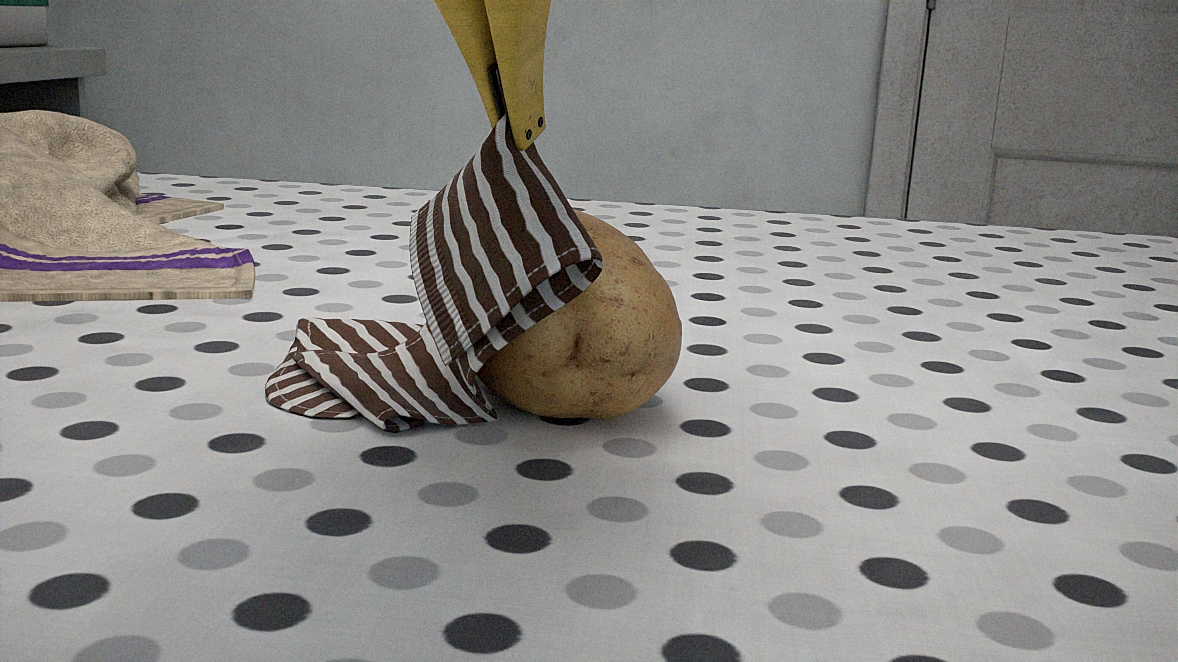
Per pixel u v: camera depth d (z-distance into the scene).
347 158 1.730
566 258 0.383
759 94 1.630
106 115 1.760
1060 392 0.498
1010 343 0.574
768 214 0.932
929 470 0.403
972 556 0.338
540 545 0.332
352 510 0.349
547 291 0.404
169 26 1.712
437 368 0.457
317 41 1.690
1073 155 1.602
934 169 1.628
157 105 1.746
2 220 0.627
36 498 0.347
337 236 0.763
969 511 0.370
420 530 0.338
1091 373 0.529
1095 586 0.322
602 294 0.405
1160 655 0.287
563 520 0.349
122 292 0.576
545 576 0.314
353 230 0.785
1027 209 1.630
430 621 0.288
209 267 0.630
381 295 0.612
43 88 1.638
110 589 0.296
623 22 1.628
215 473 0.372
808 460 0.407
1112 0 1.551
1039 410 0.473
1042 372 0.527
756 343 0.553
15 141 0.698
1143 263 0.800
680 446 0.415
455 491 0.367
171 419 0.418
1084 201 1.618
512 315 0.405
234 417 0.423
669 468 0.394
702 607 0.301
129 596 0.293
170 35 1.715
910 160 1.627
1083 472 0.407
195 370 0.474
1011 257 0.799
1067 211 1.624
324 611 0.290
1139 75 1.562
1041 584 0.322
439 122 1.698
